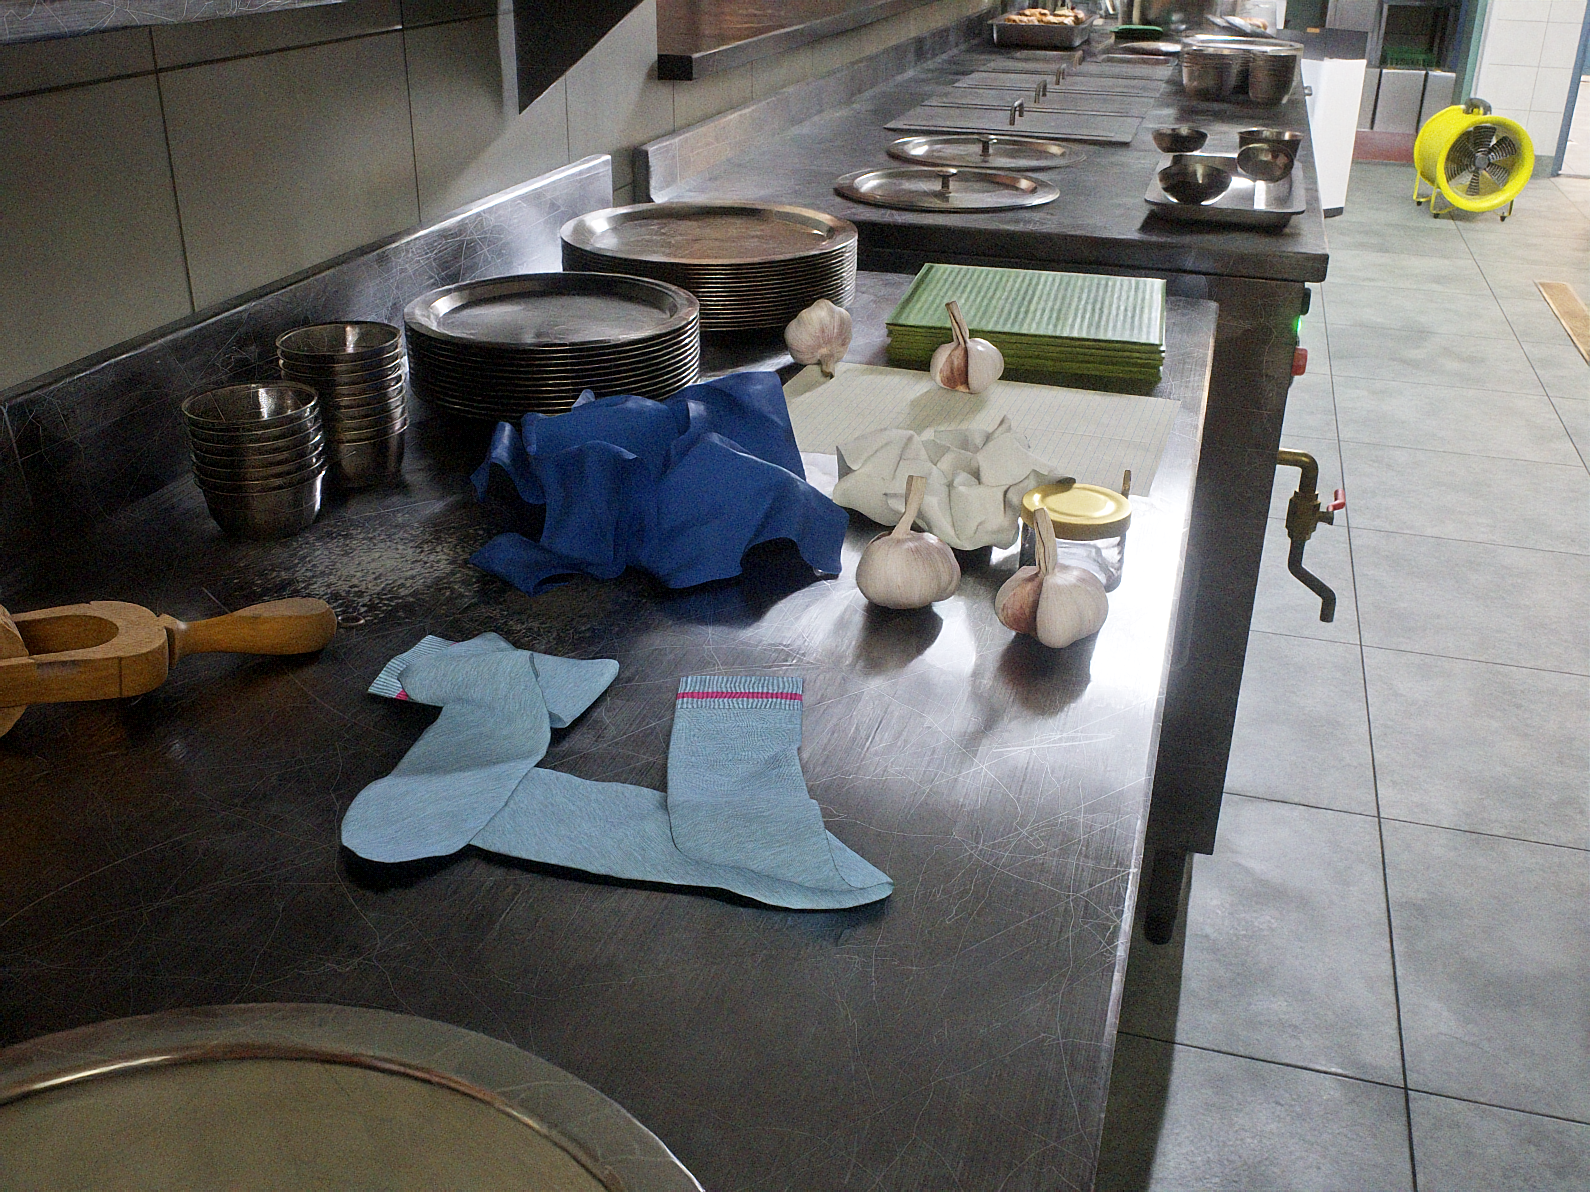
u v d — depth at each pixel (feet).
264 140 3.351
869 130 7.081
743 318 4.145
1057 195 5.592
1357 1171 5.031
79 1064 1.023
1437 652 8.490
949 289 4.335
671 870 1.915
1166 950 6.087
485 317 3.701
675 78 5.521
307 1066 1.046
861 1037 1.659
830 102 7.546
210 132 3.169
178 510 3.014
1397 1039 5.617
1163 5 12.250
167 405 3.033
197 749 2.189
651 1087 1.586
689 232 4.561
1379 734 7.659
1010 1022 1.683
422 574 2.748
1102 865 1.955
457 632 2.539
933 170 6.035
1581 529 10.161
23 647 2.150
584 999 1.711
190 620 2.569
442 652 2.334
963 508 2.834
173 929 1.813
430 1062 1.030
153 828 2.005
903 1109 1.561
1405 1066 5.487
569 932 1.820
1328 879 6.531
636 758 2.182
